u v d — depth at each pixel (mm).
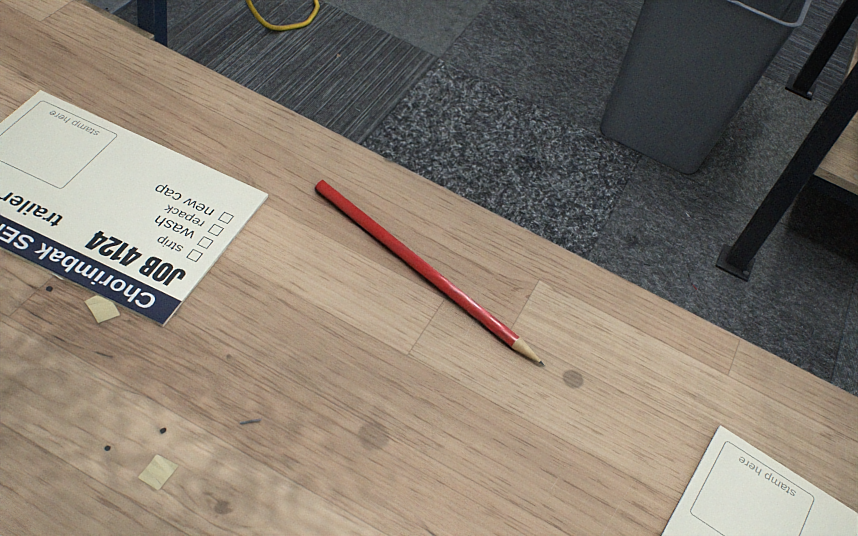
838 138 1722
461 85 2084
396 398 464
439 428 458
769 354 532
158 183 518
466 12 2265
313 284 498
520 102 2088
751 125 2207
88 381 436
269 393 451
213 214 512
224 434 433
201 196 518
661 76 1901
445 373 479
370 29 2146
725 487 467
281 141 561
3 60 558
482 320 499
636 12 2418
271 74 1979
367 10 2190
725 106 1880
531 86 2132
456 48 2166
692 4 1765
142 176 519
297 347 471
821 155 1641
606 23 2357
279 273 498
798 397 516
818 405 515
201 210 512
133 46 588
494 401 474
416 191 558
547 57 2215
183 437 427
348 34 2118
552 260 544
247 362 459
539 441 464
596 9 2389
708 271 1868
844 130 1742
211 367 454
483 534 427
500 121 2032
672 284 1825
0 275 463
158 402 436
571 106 2115
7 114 531
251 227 514
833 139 1612
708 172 2065
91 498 401
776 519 461
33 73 556
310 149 562
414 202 551
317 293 495
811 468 487
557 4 2367
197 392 443
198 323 468
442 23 2217
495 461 452
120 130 538
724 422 495
